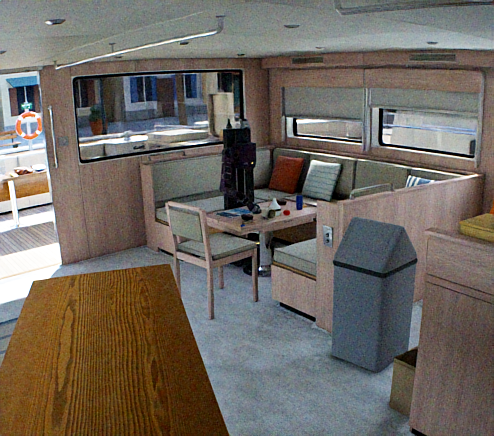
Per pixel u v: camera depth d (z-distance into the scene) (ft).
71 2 4.939
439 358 7.299
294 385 9.640
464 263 6.579
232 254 12.229
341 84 16.331
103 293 5.383
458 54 12.715
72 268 16.023
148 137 23.392
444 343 7.164
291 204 15.677
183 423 3.297
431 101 14.161
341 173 17.099
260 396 9.326
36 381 3.761
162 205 17.209
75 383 3.742
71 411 3.407
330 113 17.281
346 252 9.645
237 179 15.451
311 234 16.340
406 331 10.323
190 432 3.209
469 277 6.573
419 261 12.586
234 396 9.340
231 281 14.627
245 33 9.611
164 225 16.331
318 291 11.518
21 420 3.292
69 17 5.922
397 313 9.835
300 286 11.952
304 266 11.783
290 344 11.132
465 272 6.602
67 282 5.715
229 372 10.117
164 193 16.971
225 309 12.877
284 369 10.183
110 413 3.394
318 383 9.682
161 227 16.526
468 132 20.949
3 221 22.526
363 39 10.952
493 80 12.534
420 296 13.068
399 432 8.200
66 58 12.373
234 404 9.105
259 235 14.947
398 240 9.182
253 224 13.399
